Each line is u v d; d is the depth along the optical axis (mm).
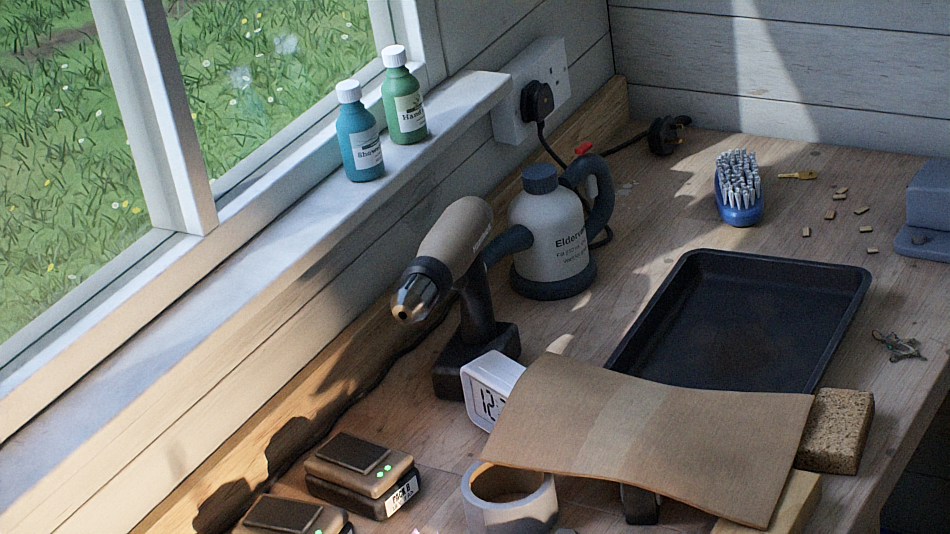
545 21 2251
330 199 1851
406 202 2035
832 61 2257
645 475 1661
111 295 1661
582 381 1802
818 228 2136
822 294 2002
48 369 1574
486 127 2166
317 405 1910
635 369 1926
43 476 1489
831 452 1711
